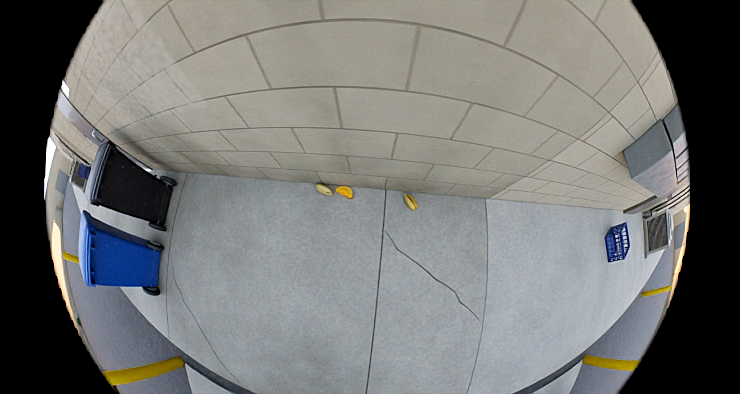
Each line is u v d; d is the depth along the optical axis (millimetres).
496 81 397
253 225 1176
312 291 1045
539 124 489
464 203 1227
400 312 1003
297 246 1137
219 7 227
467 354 874
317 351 909
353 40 362
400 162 898
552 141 544
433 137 686
